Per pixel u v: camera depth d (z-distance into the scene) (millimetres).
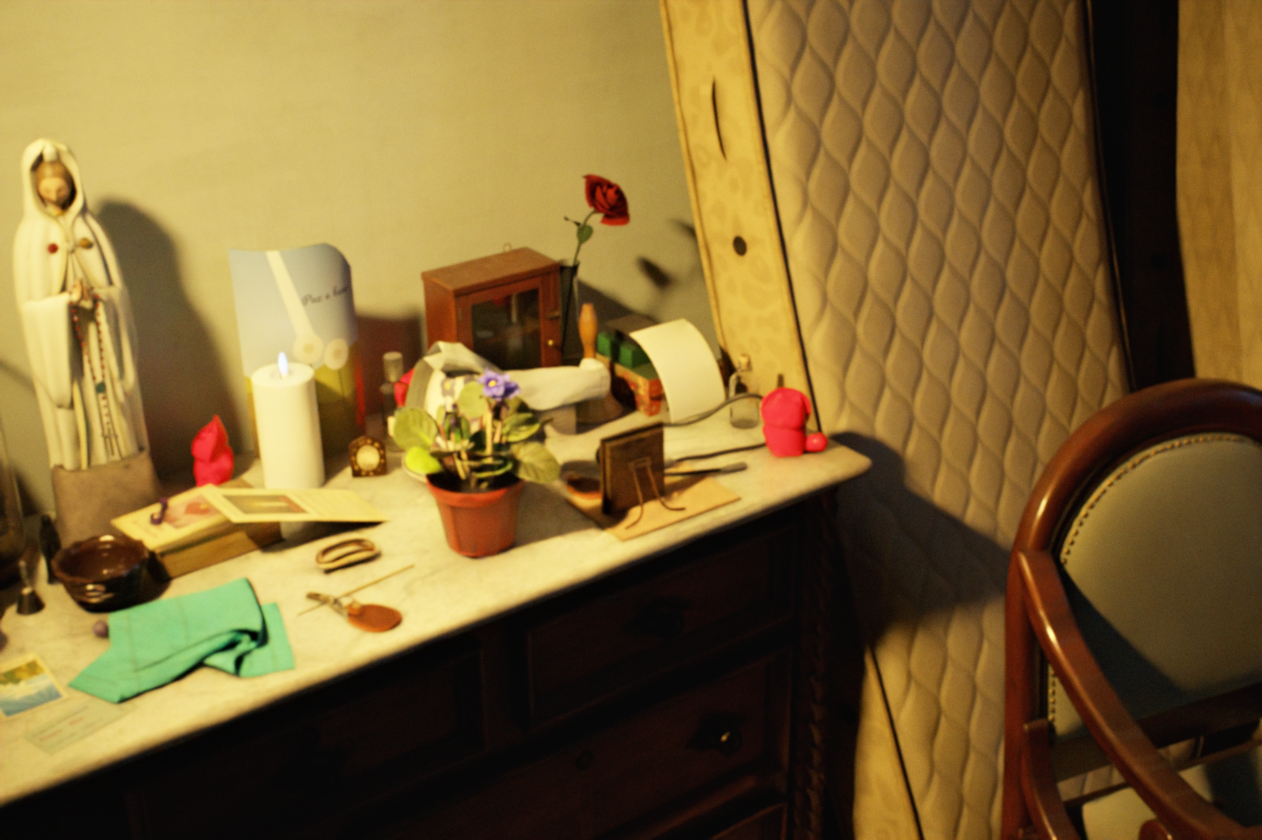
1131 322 2974
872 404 2242
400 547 1890
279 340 2023
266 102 1997
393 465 2083
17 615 1766
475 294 2142
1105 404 2553
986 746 2365
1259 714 2205
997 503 2396
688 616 2030
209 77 1943
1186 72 2659
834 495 2103
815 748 2268
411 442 1845
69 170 1765
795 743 2243
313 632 1727
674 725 2084
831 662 2311
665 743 2085
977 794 2349
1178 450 2019
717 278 2264
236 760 1683
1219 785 2099
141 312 1992
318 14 1999
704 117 2160
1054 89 2432
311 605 1777
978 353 2370
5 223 1856
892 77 2225
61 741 1558
